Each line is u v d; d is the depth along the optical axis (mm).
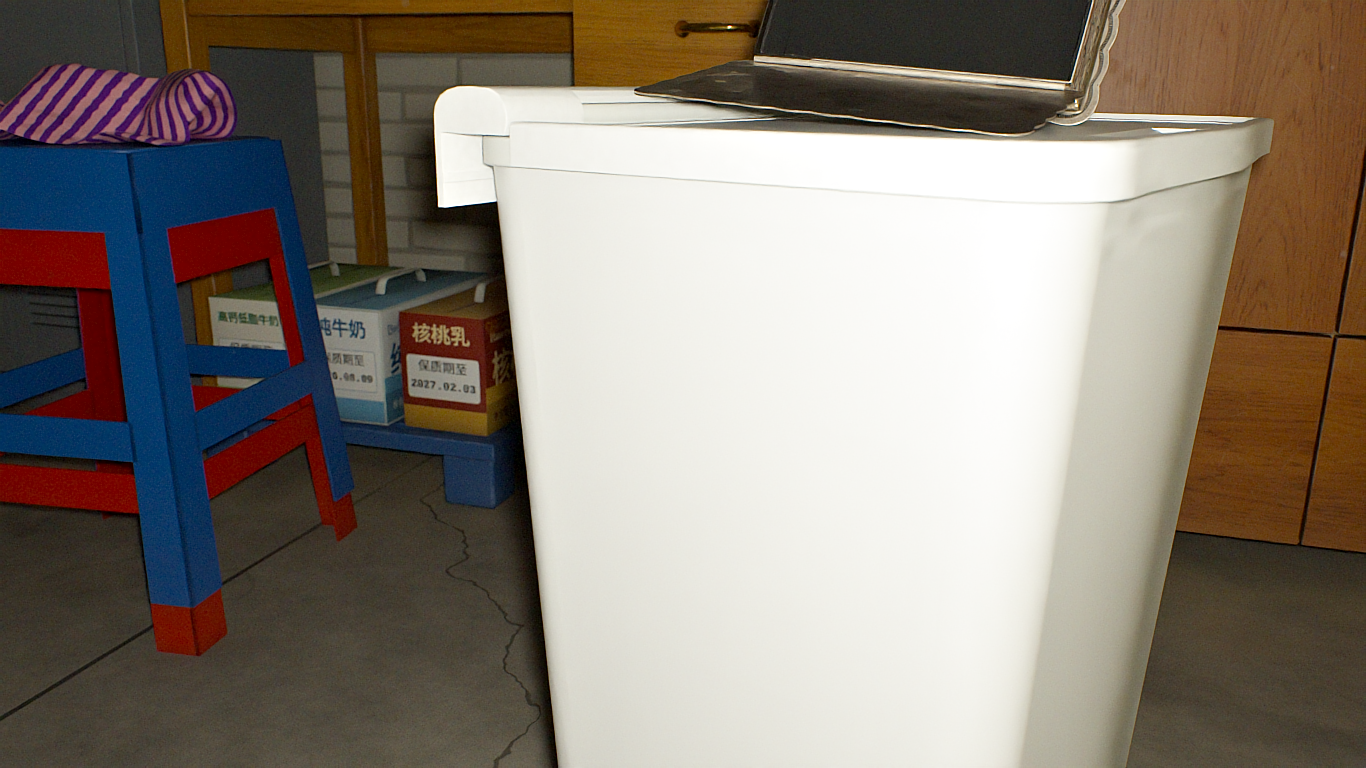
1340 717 1045
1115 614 529
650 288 459
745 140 405
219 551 1385
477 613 1231
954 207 373
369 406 1569
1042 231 365
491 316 1501
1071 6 586
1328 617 1241
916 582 422
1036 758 475
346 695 1066
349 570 1336
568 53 1978
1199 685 1098
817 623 455
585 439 505
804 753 479
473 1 1439
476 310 1534
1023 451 392
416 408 1553
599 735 556
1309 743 1003
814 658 461
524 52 1910
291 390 1307
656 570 501
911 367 398
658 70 1356
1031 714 449
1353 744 1002
